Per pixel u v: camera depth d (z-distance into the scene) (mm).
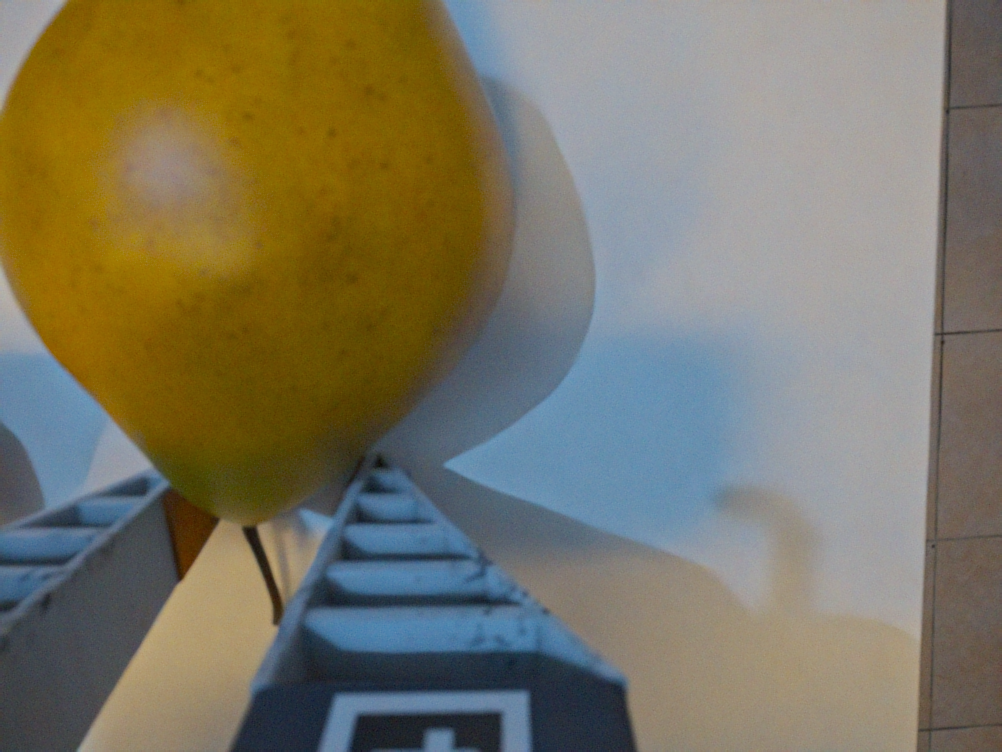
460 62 86
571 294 133
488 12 126
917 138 130
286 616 81
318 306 76
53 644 86
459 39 89
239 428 87
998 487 1071
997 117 991
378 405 91
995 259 1020
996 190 1006
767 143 130
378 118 75
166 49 70
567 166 130
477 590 92
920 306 135
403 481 118
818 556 142
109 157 70
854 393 137
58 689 87
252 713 67
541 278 133
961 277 1023
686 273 133
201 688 143
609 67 127
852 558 142
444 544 102
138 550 106
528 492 139
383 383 87
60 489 137
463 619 81
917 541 142
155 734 144
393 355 85
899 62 128
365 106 75
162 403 83
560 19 126
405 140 77
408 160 77
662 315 134
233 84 70
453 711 66
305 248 74
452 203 82
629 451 138
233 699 144
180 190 70
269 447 91
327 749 62
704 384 136
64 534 101
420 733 64
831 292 134
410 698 68
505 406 136
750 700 146
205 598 140
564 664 77
